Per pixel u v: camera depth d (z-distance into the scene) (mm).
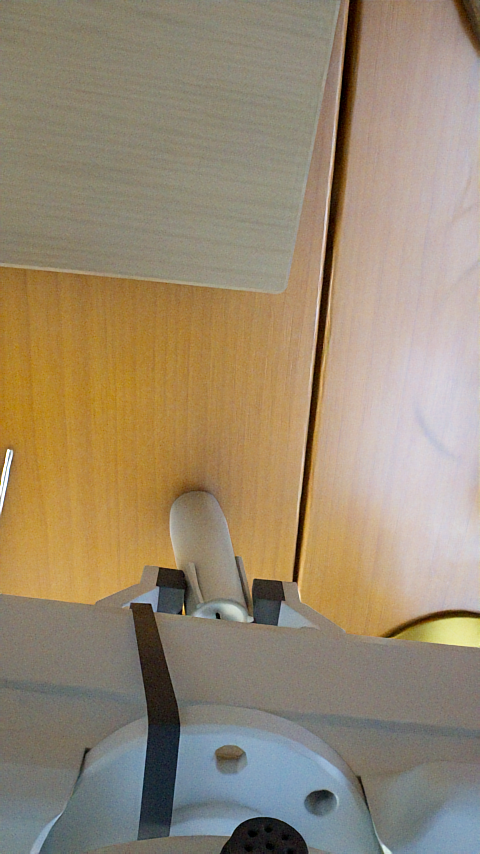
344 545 288
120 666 156
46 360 231
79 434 245
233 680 157
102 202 174
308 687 158
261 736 120
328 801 126
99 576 274
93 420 243
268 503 272
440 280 241
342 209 224
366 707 153
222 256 186
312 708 150
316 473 269
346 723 149
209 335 236
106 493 257
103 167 171
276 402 252
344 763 127
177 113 168
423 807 115
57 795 117
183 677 155
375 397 258
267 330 239
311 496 274
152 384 241
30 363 230
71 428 243
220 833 121
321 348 248
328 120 211
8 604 175
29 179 169
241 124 172
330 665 167
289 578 291
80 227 176
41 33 155
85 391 238
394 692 160
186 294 228
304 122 174
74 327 227
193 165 174
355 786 124
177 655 163
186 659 162
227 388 246
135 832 124
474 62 210
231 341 239
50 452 246
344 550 289
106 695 148
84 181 171
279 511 274
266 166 177
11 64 157
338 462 268
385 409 261
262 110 171
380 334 247
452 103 215
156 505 263
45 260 179
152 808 117
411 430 268
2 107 161
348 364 250
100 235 178
